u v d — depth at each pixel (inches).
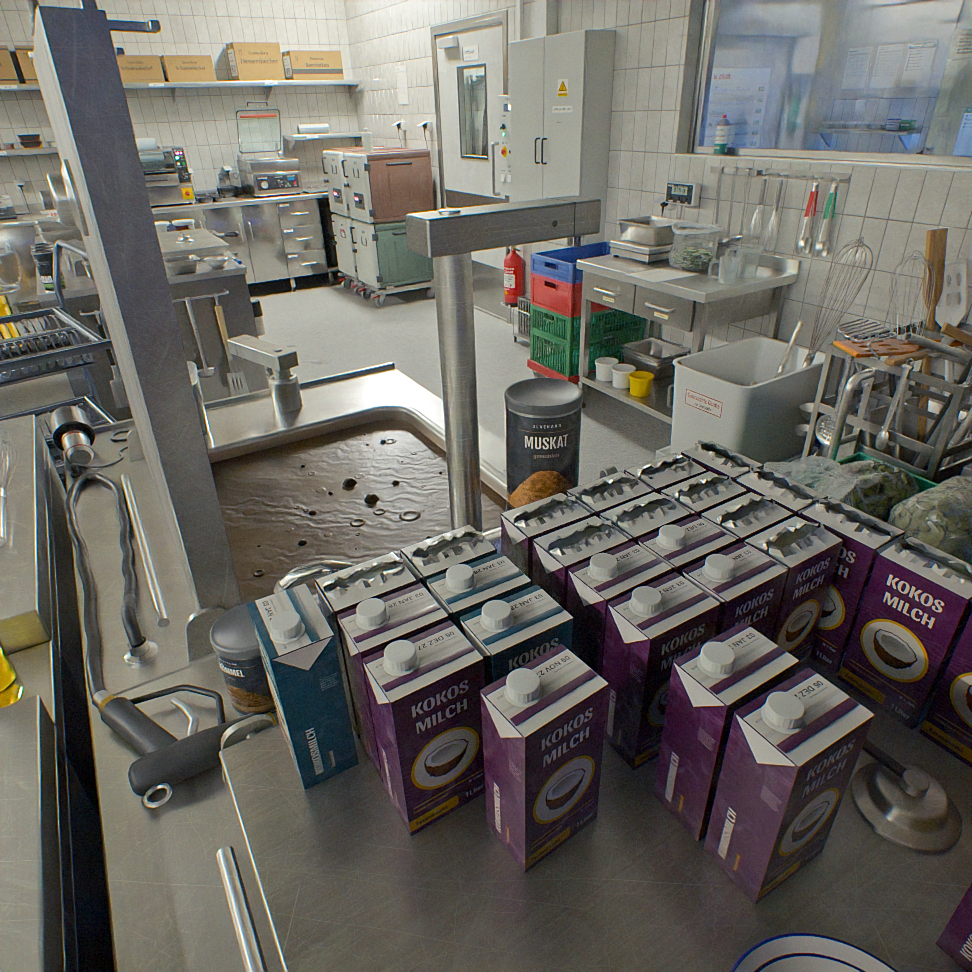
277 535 52.58
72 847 30.98
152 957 25.29
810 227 120.26
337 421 68.89
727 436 108.69
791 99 223.39
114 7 221.72
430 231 28.98
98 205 27.79
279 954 22.96
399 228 232.92
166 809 30.66
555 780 23.57
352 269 252.34
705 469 36.16
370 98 259.51
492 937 23.17
